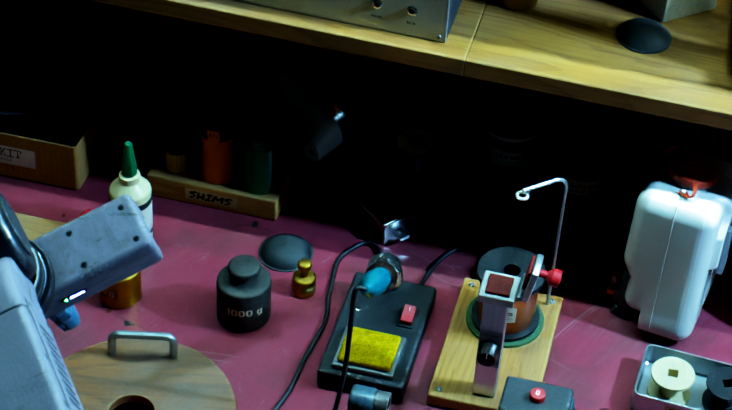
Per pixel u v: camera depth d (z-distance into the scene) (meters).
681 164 1.828
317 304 1.854
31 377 1.028
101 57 1.999
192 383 1.717
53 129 2.009
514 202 2.025
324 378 1.758
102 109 1.964
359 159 2.047
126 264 1.223
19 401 1.020
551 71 1.756
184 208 1.942
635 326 1.893
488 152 2.041
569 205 2.026
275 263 1.886
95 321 1.793
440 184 2.032
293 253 1.893
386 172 2.035
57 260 1.208
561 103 2.112
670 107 1.748
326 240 1.932
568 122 2.128
